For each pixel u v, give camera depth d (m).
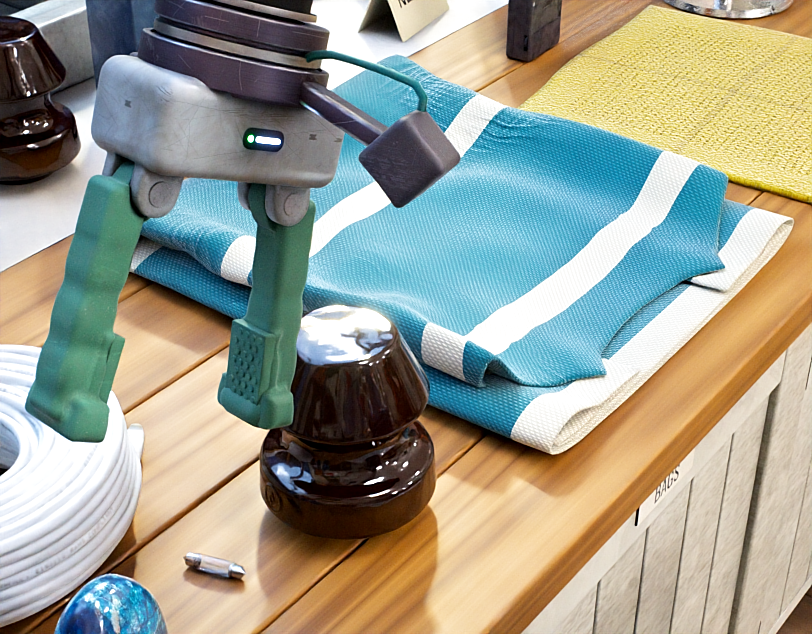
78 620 0.570
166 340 0.882
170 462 0.787
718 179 0.990
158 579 0.713
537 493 0.772
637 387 0.848
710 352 0.884
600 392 0.825
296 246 0.581
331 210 0.975
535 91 1.188
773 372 0.989
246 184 0.572
